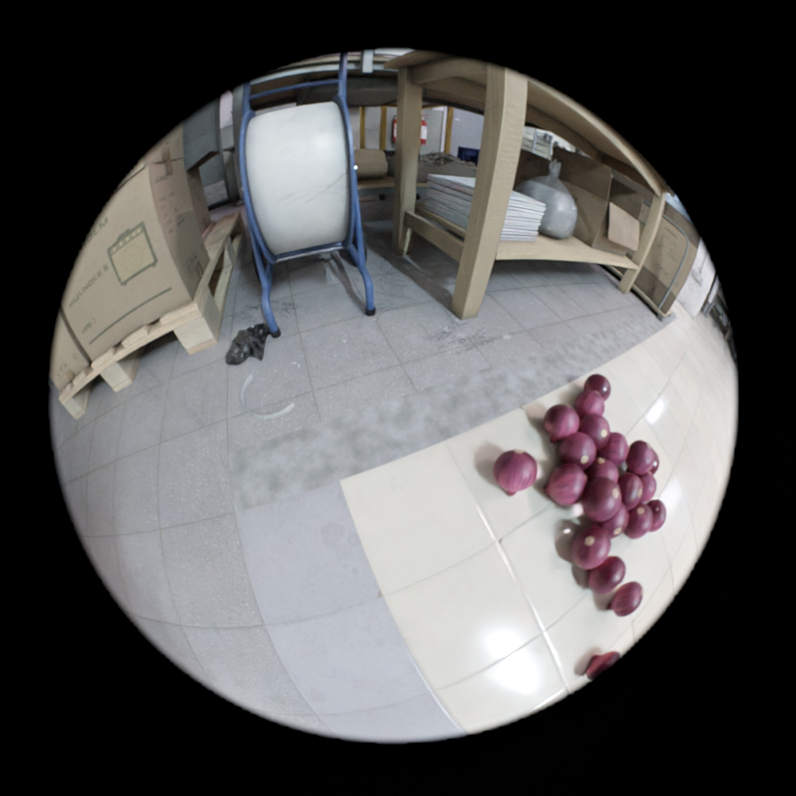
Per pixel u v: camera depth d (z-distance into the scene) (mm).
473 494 392
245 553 316
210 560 297
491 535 351
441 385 523
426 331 622
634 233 640
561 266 996
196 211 769
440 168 811
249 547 323
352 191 348
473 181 590
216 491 370
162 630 170
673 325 888
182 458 398
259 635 236
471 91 375
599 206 580
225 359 539
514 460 356
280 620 259
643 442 345
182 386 503
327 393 503
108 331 363
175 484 364
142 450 393
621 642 161
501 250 519
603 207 564
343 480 402
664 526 304
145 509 319
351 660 231
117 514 289
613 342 665
